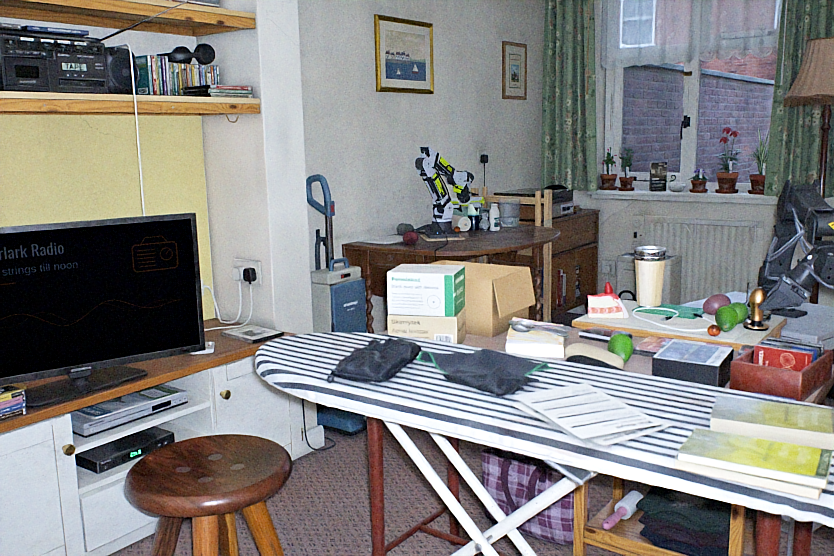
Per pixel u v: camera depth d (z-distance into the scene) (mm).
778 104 4249
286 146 2850
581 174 4979
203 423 2588
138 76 2367
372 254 3637
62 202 2550
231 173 2899
